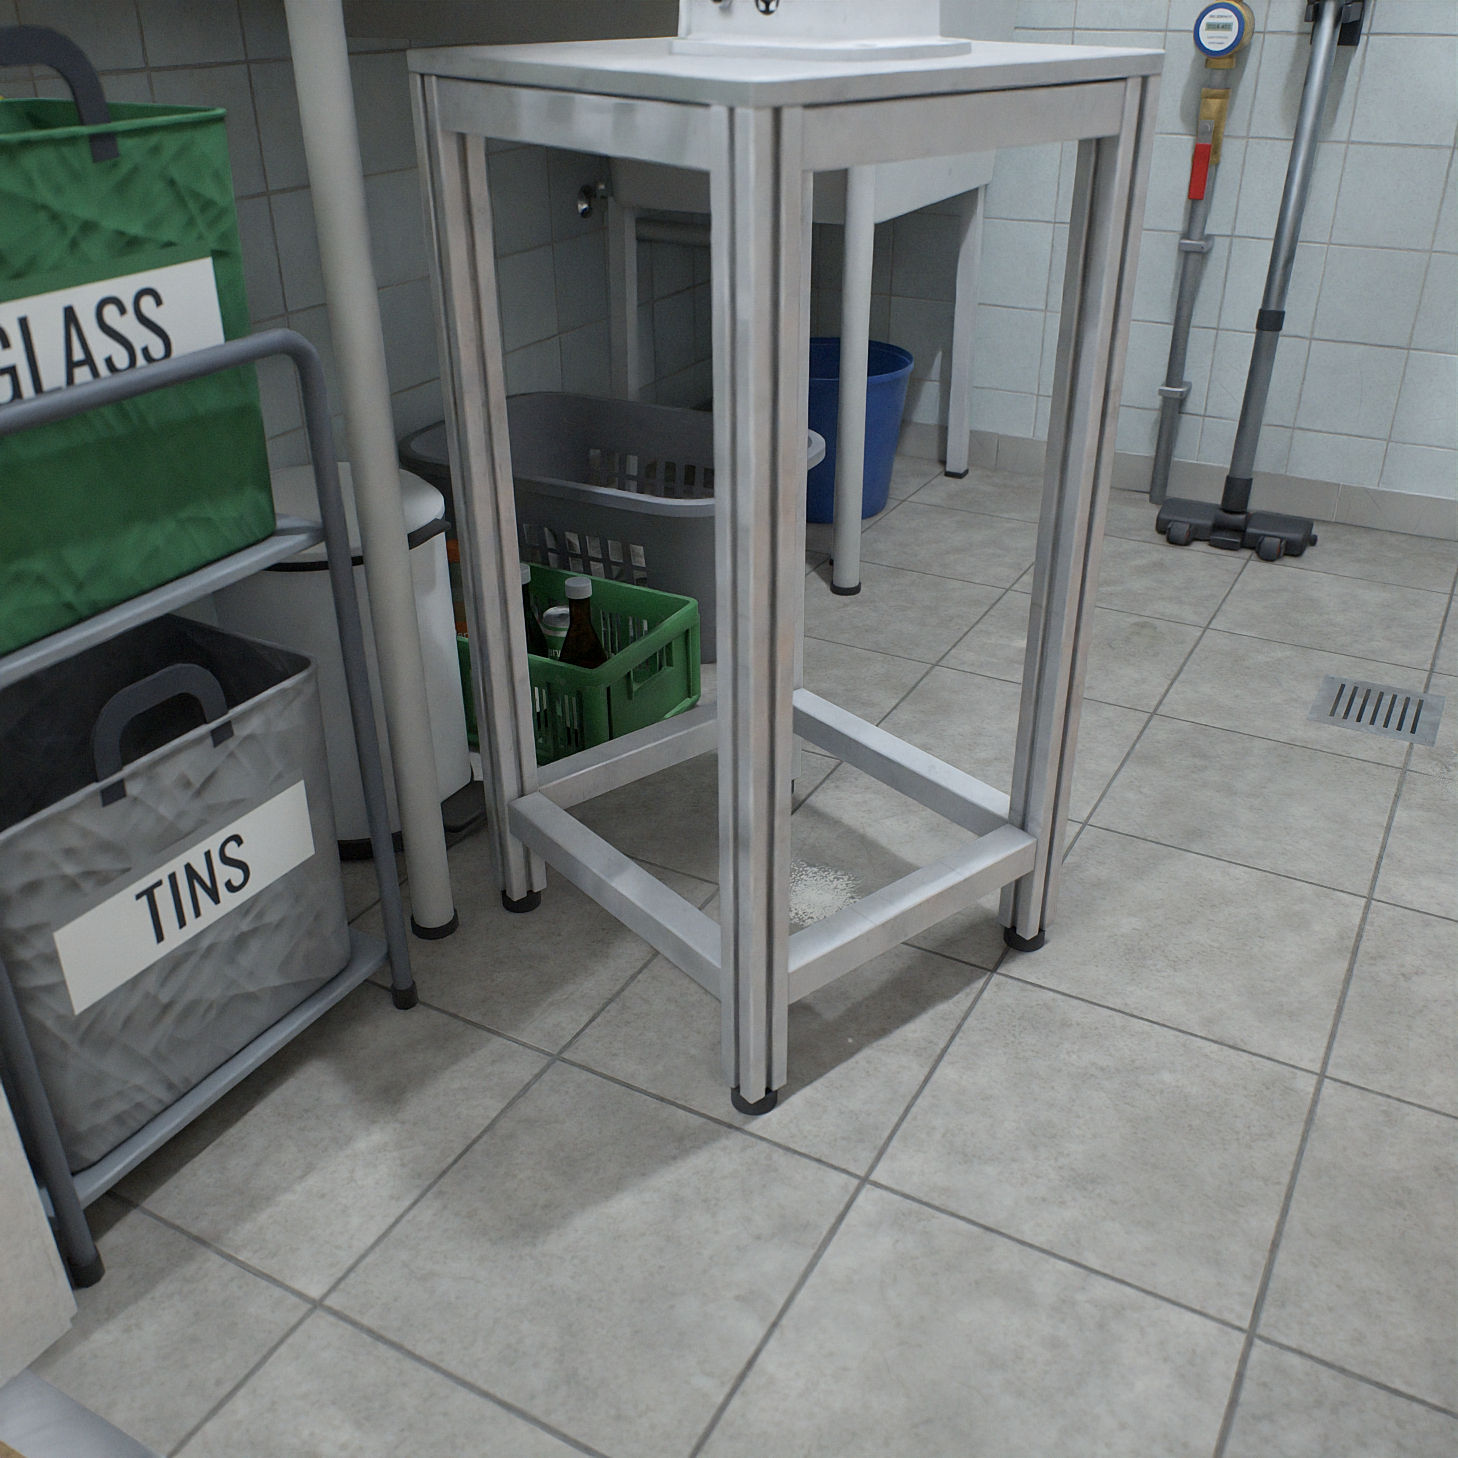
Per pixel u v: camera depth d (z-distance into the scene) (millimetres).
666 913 1210
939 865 1271
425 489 1473
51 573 909
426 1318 1015
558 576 1858
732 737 1027
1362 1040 1268
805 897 1465
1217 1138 1164
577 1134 1173
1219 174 2283
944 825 1586
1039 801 1294
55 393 856
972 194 2382
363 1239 1078
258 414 1034
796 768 1630
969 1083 1223
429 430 2039
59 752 1187
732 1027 1158
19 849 931
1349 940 1397
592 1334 1002
